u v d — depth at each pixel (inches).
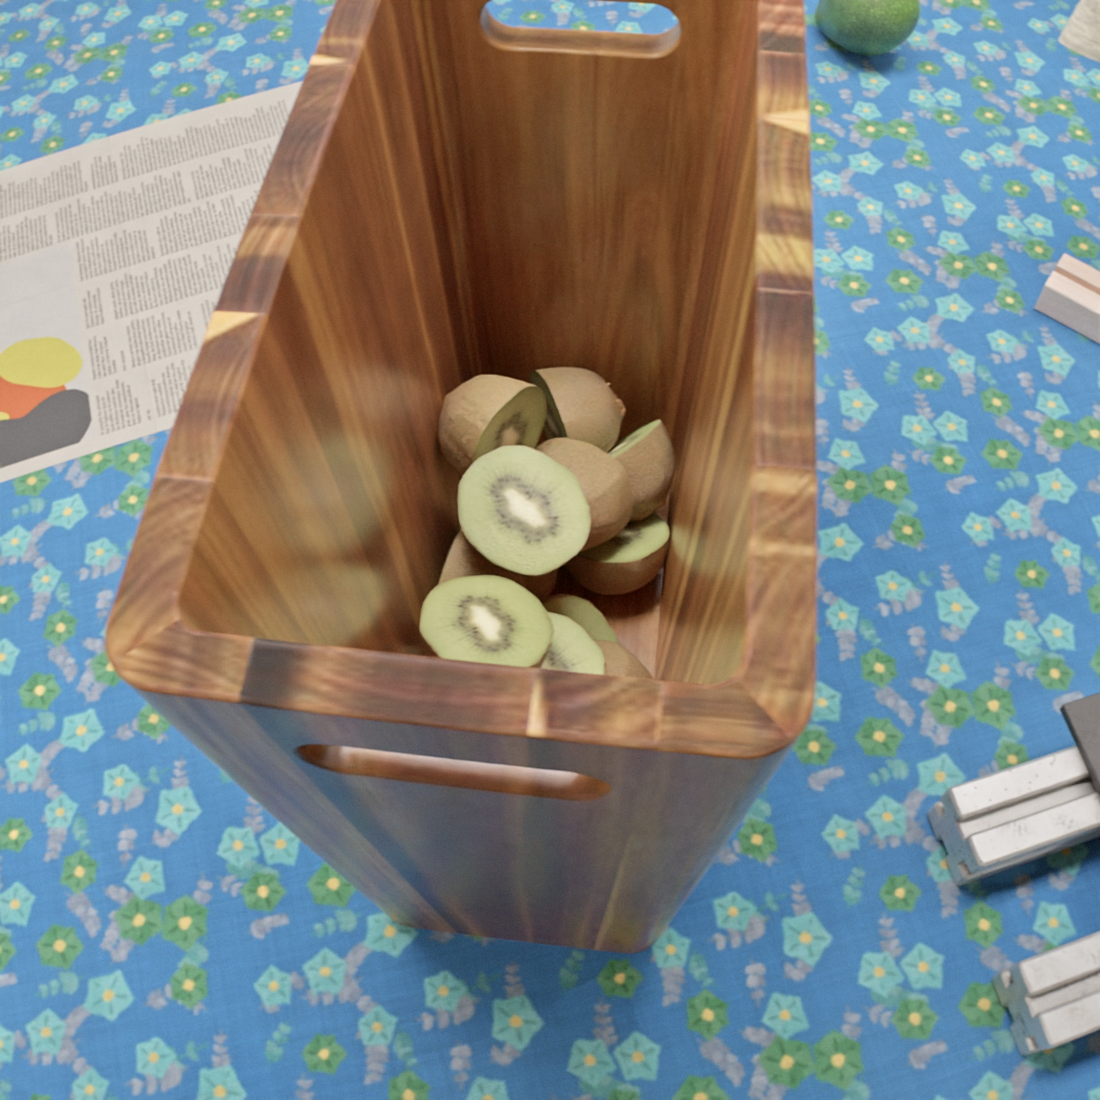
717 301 16.65
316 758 11.09
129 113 32.75
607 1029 19.78
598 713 9.43
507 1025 19.86
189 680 9.68
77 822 21.92
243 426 11.35
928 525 24.75
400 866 15.30
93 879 21.34
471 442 19.41
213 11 35.25
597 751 9.50
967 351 27.16
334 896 21.12
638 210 19.21
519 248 20.31
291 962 20.51
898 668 23.09
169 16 35.27
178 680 9.68
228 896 21.15
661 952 20.44
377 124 15.02
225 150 31.61
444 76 17.34
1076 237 29.08
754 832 21.51
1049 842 19.60
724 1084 19.21
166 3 35.67
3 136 32.60
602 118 17.68
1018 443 25.77
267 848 21.61
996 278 28.35
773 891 20.92
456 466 20.01
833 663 23.20
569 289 21.03
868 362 27.04
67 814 22.01
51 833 21.81
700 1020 19.80
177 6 35.54
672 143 17.92
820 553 24.48
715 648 11.95
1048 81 32.45
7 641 23.99
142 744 22.74
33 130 32.65
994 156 30.70
